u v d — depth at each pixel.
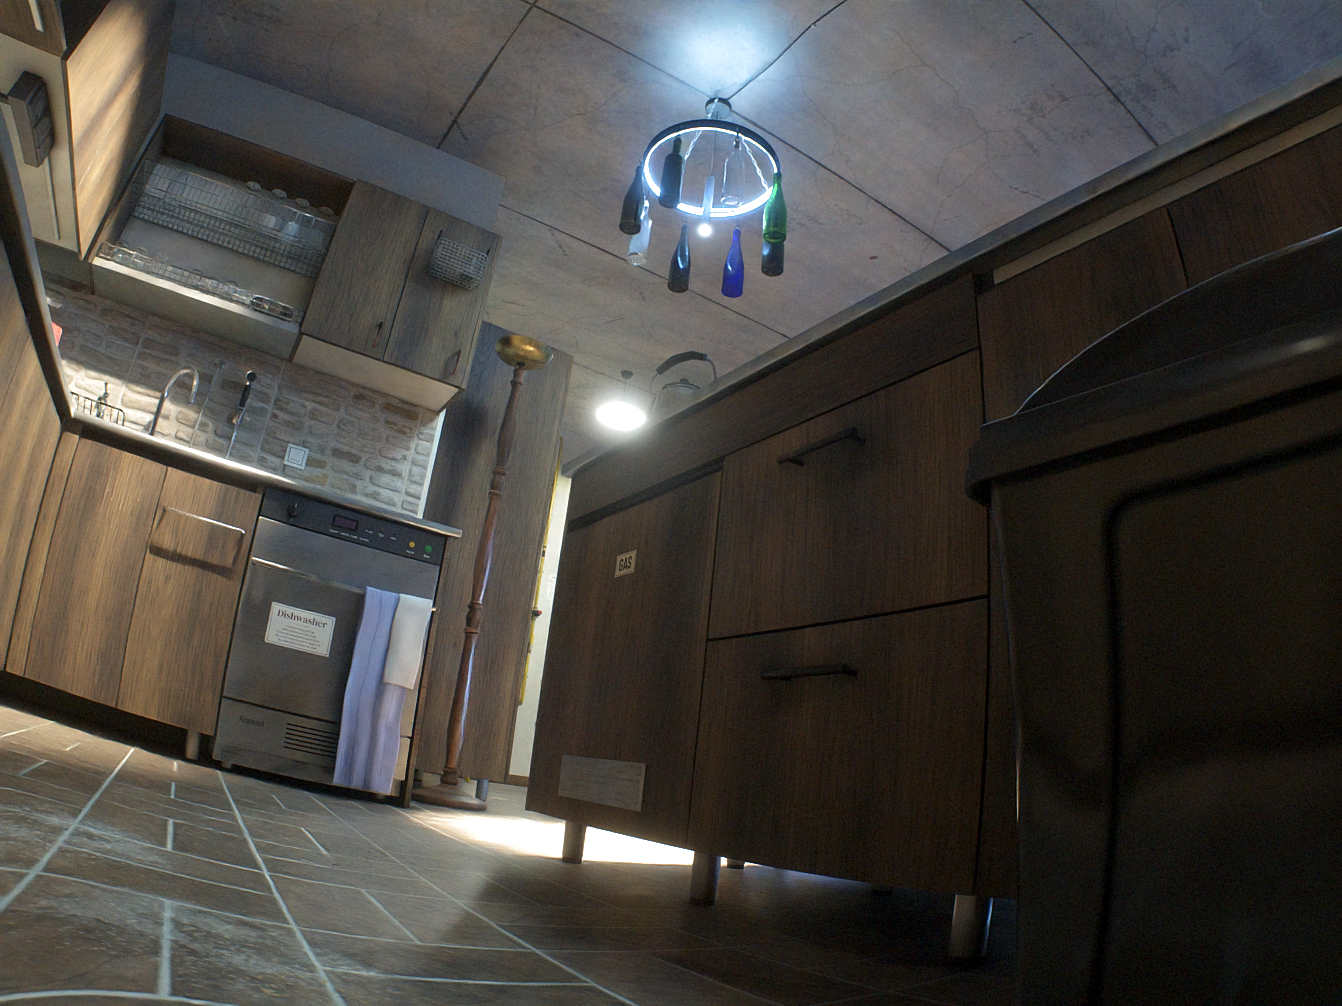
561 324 5.020
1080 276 0.881
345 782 2.119
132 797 1.068
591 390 5.850
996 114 2.985
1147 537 0.410
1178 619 0.382
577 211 3.956
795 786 1.046
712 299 4.592
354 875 1.010
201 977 0.426
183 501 2.095
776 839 1.042
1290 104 0.635
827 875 0.945
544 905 1.068
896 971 0.791
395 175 3.412
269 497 2.256
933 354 1.065
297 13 2.730
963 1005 0.625
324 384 3.022
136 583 1.957
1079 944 0.351
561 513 6.368
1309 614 0.317
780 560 1.218
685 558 1.440
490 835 1.931
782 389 1.339
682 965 0.792
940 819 0.837
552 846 1.898
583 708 1.594
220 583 2.108
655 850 2.126
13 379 1.293
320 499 2.342
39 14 1.281
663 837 1.251
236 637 2.099
